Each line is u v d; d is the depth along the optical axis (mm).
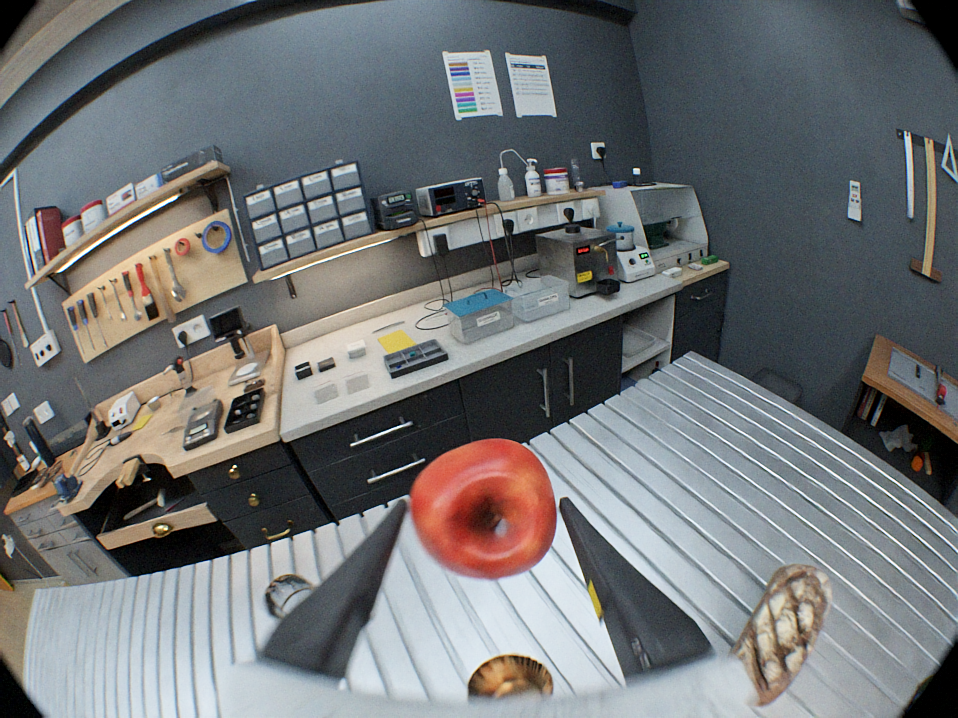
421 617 370
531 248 1589
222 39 713
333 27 883
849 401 983
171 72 674
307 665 56
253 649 311
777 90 818
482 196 1236
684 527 406
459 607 378
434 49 1072
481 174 1368
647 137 1615
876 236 681
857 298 859
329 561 456
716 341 1666
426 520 147
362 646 333
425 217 1286
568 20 1185
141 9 391
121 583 352
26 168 407
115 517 772
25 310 620
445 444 1047
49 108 340
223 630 328
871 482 304
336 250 1076
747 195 1242
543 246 1258
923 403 428
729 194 1335
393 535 133
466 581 412
